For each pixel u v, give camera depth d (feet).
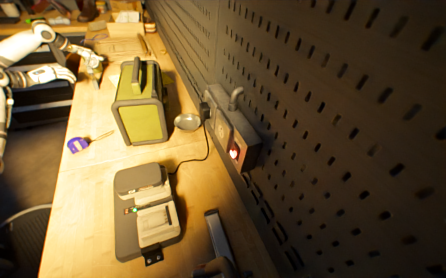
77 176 2.034
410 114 0.745
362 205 0.737
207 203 1.923
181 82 3.498
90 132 2.487
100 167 2.130
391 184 0.626
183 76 3.310
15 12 5.261
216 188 2.046
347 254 0.856
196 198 1.952
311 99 0.853
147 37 4.915
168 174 2.127
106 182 2.009
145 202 1.759
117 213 1.684
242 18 1.221
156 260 1.545
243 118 1.459
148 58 3.964
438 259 0.554
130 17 4.930
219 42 1.626
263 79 1.155
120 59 3.838
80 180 2.004
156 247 1.509
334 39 0.696
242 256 1.618
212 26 1.688
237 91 1.398
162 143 2.438
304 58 0.839
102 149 2.307
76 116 2.680
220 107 1.558
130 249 1.499
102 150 2.297
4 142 2.026
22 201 4.922
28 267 3.298
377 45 0.577
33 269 3.280
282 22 0.912
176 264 1.547
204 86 2.302
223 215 1.849
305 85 0.867
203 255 1.604
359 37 0.618
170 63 3.993
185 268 1.532
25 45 2.482
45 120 6.534
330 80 0.746
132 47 4.280
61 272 1.461
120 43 4.358
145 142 2.352
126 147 2.354
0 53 2.389
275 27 0.963
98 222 1.729
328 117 0.792
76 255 1.543
